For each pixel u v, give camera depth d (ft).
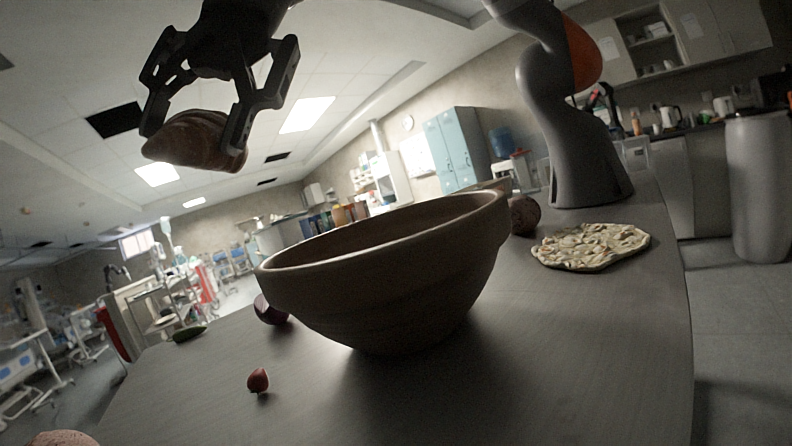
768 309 1.343
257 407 0.645
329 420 0.559
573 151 1.696
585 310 0.661
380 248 0.501
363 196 16.013
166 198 14.555
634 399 0.315
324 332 0.663
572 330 0.608
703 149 3.480
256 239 11.594
